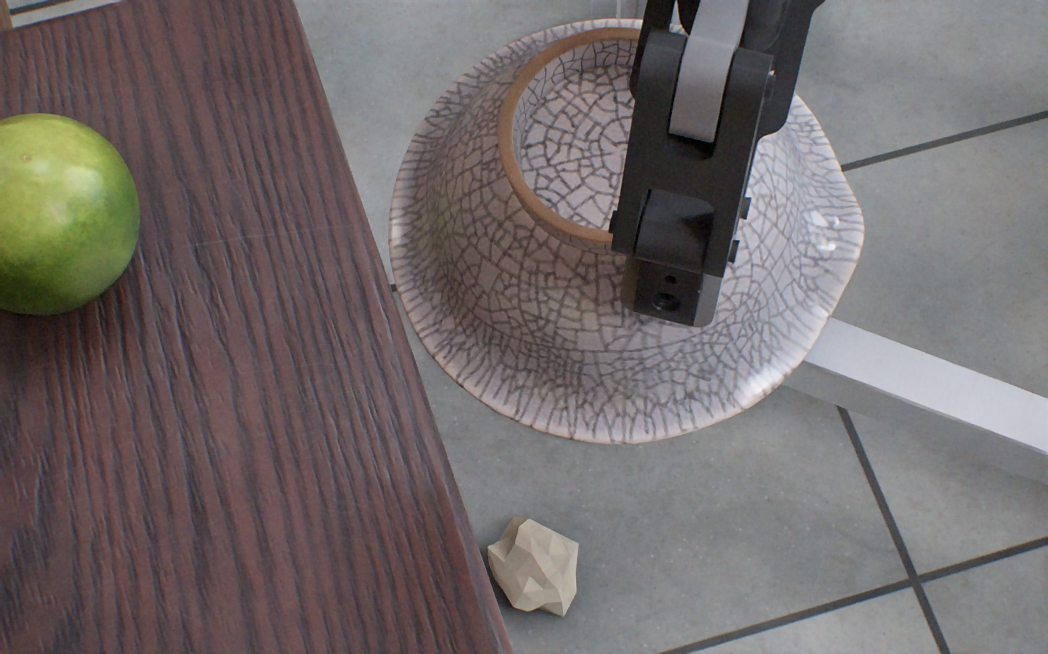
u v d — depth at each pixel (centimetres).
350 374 70.9
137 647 66.7
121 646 66.7
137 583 67.6
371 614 67.2
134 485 69.1
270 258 72.8
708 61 47.6
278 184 74.1
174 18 77.1
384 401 70.5
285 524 68.5
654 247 51.4
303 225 73.4
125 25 76.9
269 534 68.4
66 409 70.2
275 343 71.4
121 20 77.0
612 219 51.7
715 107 48.0
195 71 76.1
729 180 49.4
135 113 75.3
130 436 69.8
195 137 74.9
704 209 51.8
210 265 72.6
